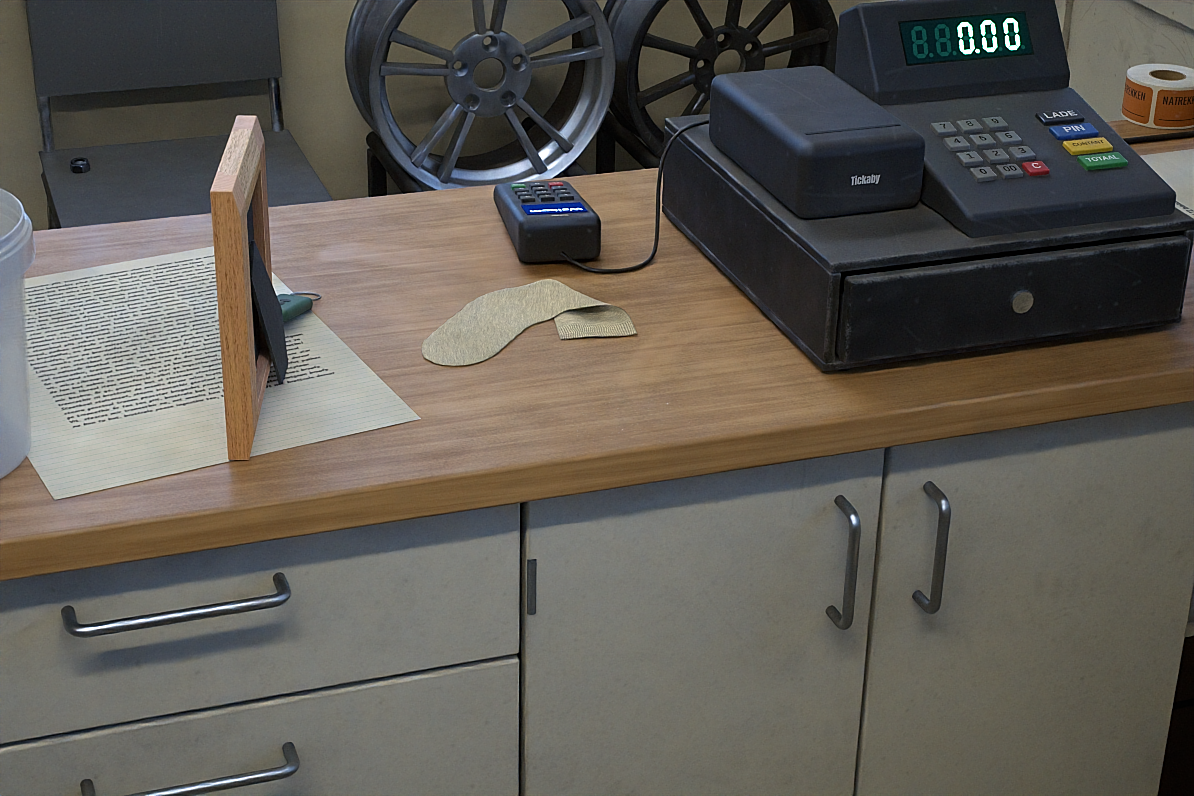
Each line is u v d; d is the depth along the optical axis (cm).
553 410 167.1
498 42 352.5
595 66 360.9
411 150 356.8
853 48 190.4
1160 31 315.8
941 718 188.8
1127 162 182.3
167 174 346.5
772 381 172.8
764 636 177.8
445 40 381.0
